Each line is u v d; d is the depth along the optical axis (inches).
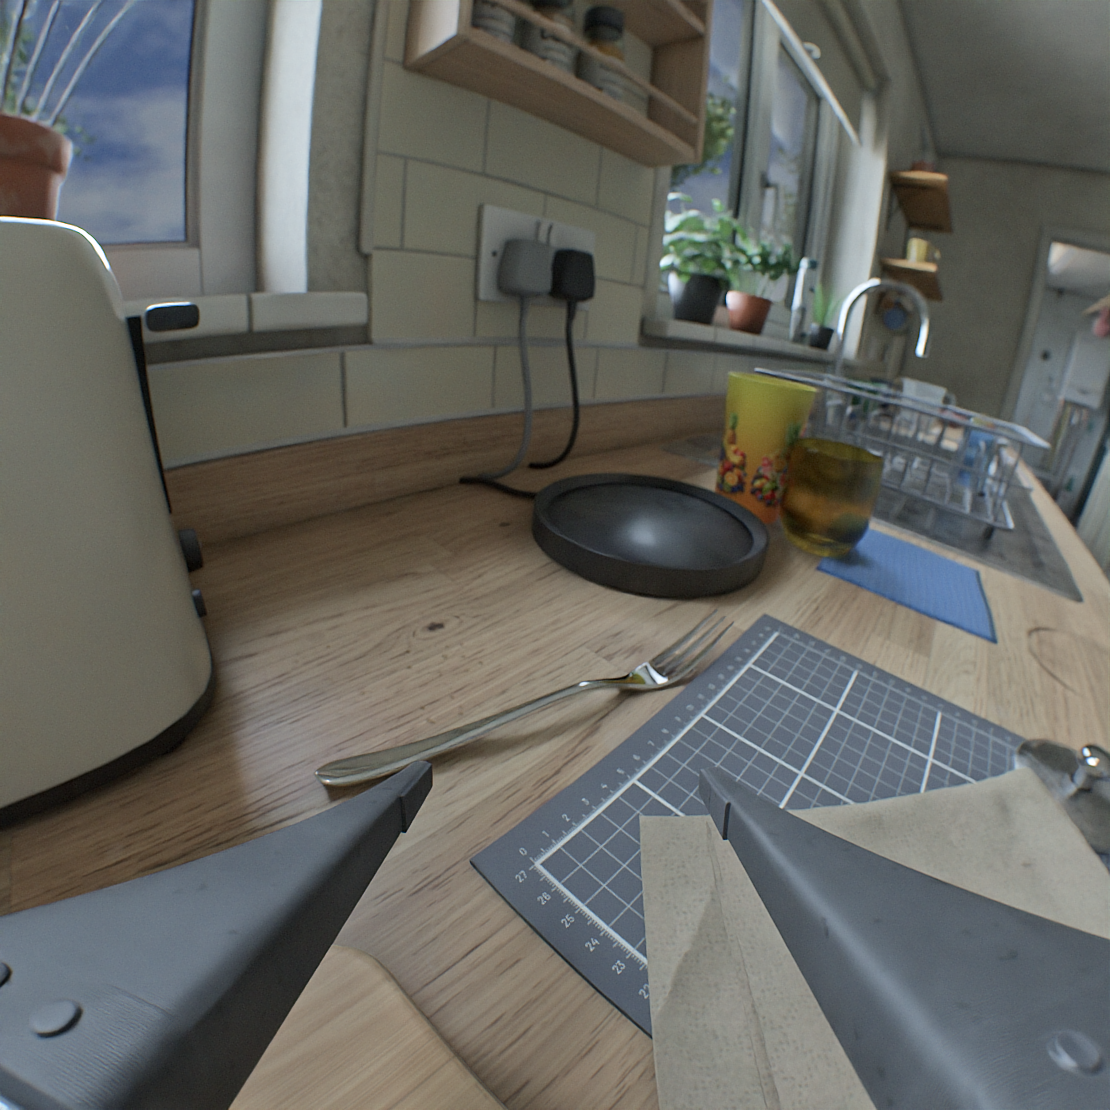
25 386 3.40
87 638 4.49
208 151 12.54
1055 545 17.30
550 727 7.62
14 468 3.48
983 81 44.89
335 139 10.65
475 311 15.95
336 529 13.54
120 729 5.00
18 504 3.58
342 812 3.19
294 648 8.68
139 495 5.11
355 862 2.72
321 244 11.77
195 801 5.34
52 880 3.69
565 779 6.68
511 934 4.52
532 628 10.10
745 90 34.71
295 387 12.61
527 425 17.09
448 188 13.34
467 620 10.16
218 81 11.55
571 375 18.59
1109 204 52.86
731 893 4.78
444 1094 2.53
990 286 75.37
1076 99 38.65
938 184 45.61
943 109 56.56
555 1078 3.13
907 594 12.32
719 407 30.52
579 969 4.09
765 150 37.32
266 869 2.25
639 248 20.49
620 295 20.78
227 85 11.82
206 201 13.32
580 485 16.60
